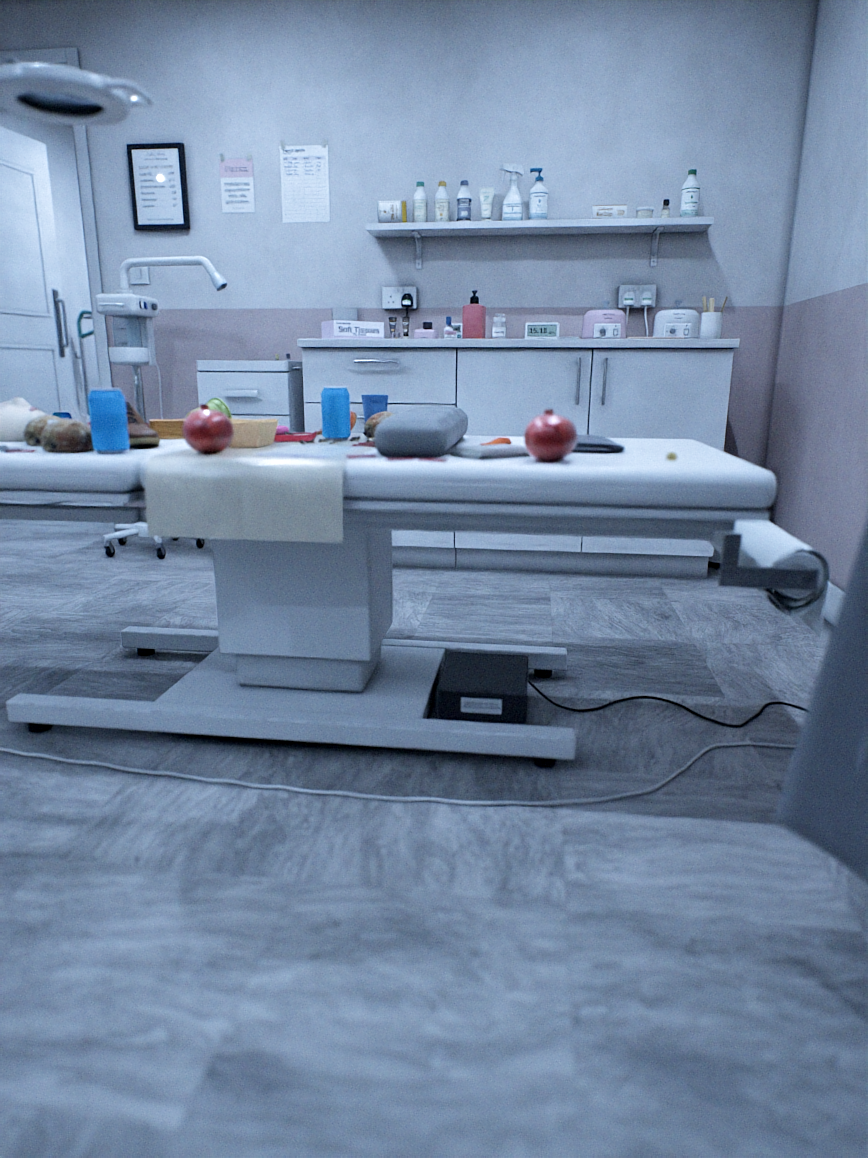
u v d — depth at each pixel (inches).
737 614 100.43
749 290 122.84
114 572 119.56
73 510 62.44
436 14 118.64
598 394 111.13
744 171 118.66
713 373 108.38
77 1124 31.87
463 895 46.01
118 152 130.01
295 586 65.12
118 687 76.02
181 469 55.15
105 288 136.22
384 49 120.81
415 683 70.44
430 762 61.73
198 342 136.50
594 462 54.48
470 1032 36.44
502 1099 33.09
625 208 117.90
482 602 105.03
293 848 50.46
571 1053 35.35
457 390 113.59
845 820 38.80
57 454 57.60
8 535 146.01
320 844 50.90
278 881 47.18
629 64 117.00
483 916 44.24
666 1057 35.17
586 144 120.54
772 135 116.95
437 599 106.30
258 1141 31.22
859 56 96.22
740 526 66.05
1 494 58.16
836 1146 31.15
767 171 118.26
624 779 59.31
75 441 58.27
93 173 131.42
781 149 117.27
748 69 115.17
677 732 67.17
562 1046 35.71
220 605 66.49
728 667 82.19
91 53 126.55
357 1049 35.49
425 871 48.21
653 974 40.04
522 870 48.36
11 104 48.76
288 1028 36.60
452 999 38.36
